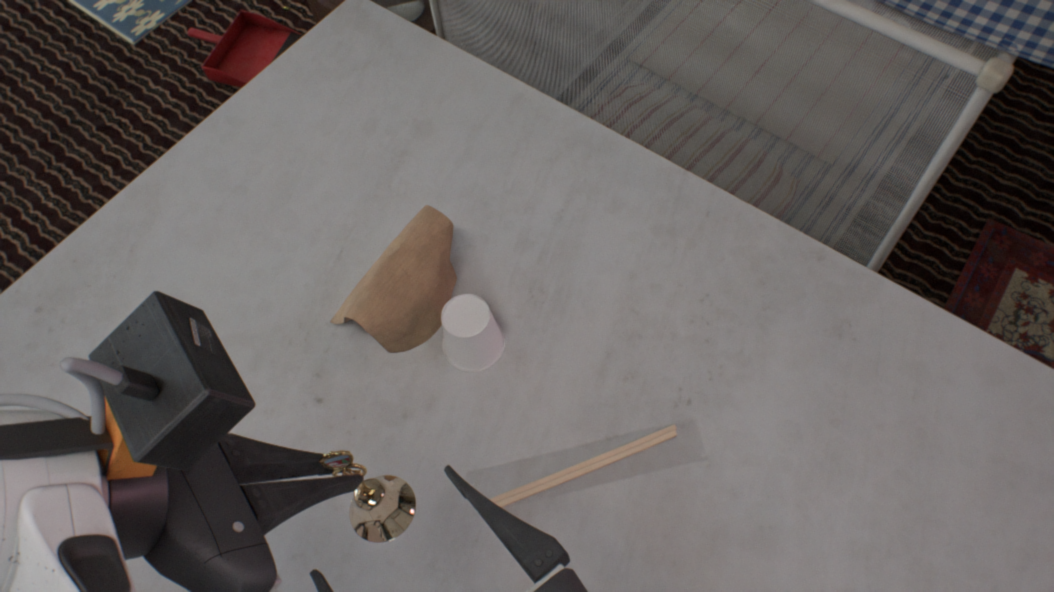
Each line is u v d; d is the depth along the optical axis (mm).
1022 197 1956
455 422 910
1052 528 811
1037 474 838
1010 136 2047
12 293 1036
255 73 2329
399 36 1216
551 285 988
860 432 873
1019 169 1996
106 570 321
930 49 915
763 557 817
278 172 1104
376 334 896
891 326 931
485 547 841
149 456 332
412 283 906
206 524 392
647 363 929
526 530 472
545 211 1042
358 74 1184
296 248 1040
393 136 1121
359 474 515
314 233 1050
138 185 1110
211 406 334
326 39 1224
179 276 1032
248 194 1089
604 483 865
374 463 893
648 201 1039
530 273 999
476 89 1153
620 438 888
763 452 870
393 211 1059
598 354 939
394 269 901
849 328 934
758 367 918
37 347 994
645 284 980
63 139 2261
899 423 875
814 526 828
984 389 887
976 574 795
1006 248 1884
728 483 856
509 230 1032
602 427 896
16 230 2115
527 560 461
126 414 339
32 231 2109
